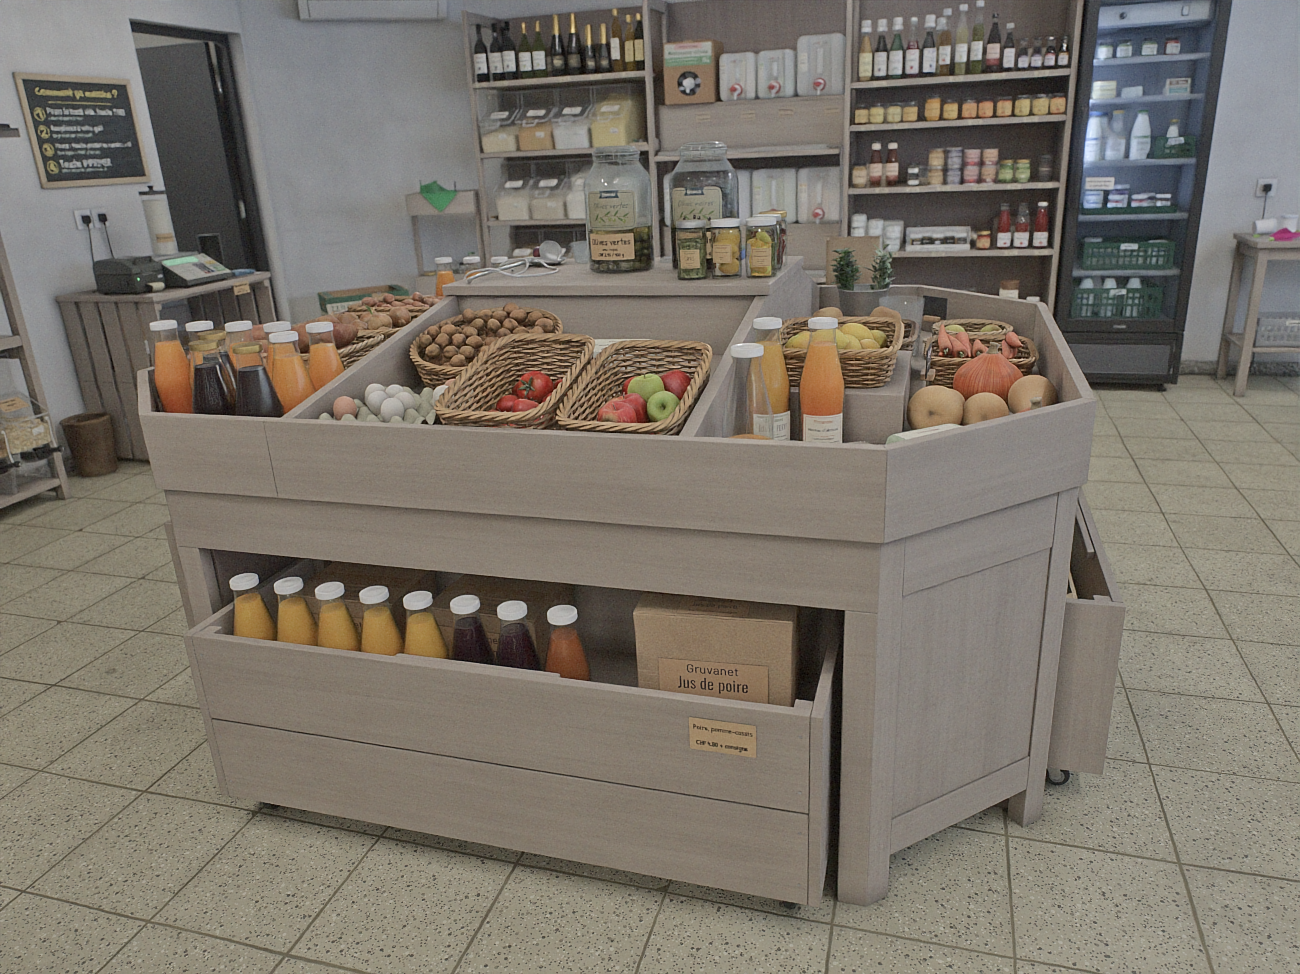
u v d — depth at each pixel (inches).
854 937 62.69
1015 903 64.79
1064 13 180.79
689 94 195.57
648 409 62.08
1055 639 66.95
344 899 68.04
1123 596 105.87
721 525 58.01
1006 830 71.55
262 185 213.69
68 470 167.97
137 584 121.36
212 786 81.14
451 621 72.79
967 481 57.26
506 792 66.04
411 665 64.68
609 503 59.82
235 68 205.89
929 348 78.21
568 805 64.74
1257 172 181.47
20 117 156.00
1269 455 147.28
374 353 76.12
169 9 184.21
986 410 69.01
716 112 195.87
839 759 70.12
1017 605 64.09
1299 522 122.71
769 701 63.01
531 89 216.00
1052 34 182.51
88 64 167.68
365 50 212.06
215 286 170.31
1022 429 58.33
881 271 105.22
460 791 67.32
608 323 84.30
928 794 65.23
